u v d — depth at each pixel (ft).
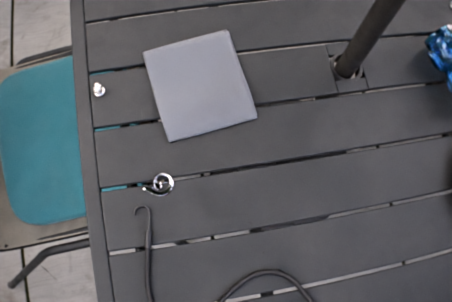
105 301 2.506
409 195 2.773
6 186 3.477
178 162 2.743
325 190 2.751
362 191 2.762
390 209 2.743
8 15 5.545
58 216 3.424
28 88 3.654
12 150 3.525
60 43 5.475
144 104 2.824
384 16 2.300
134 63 2.891
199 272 2.585
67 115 3.590
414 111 2.924
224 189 2.717
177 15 2.997
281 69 2.939
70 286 4.751
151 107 2.821
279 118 2.851
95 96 2.819
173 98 2.811
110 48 2.909
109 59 2.889
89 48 2.901
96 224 2.616
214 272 2.590
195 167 2.741
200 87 2.842
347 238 2.682
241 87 2.844
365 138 2.852
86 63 2.872
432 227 2.728
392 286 2.620
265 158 2.780
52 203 3.427
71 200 3.436
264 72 2.926
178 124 2.762
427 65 3.022
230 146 2.787
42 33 5.498
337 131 2.853
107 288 2.526
